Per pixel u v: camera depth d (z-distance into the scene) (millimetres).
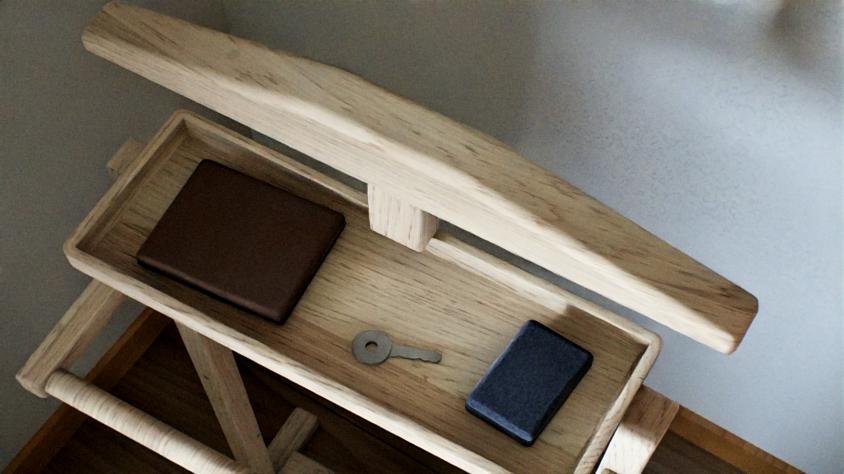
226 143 941
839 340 1392
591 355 856
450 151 762
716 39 1094
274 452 1777
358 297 896
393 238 892
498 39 1276
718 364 1601
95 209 907
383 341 877
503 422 835
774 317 1429
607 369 873
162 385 1856
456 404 862
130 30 843
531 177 762
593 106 1281
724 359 1581
